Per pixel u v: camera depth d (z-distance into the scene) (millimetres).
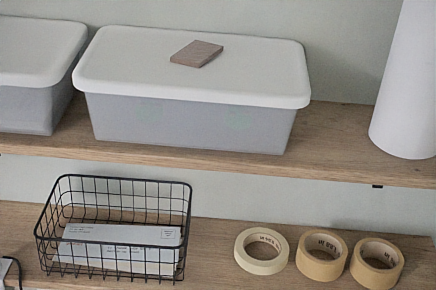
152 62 827
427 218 1156
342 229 1183
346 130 922
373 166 841
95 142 846
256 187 1133
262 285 1040
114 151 830
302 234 1162
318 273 1046
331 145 881
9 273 1025
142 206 1183
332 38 932
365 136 910
